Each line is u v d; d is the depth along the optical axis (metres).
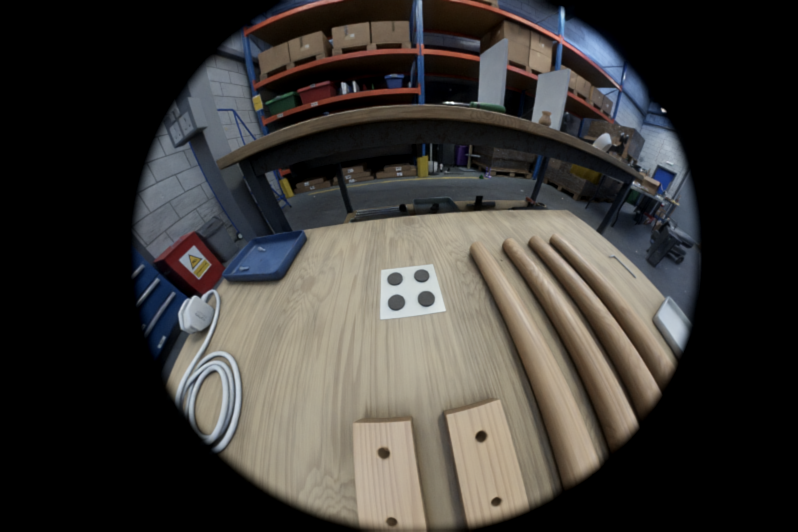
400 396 0.103
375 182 2.584
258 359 0.109
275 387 0.092
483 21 1.059
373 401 0.098
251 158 0.263
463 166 3.553
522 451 0.056
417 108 0.251
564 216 0.342
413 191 2.131
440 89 2.498
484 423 0.070
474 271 0.209
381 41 1.173
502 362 0.119
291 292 0.184
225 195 0.285
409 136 0.324
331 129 0.273
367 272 0.213
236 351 0.108
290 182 2.688
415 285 0.194
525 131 0.303
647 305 0.113
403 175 2.760
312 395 0.095
